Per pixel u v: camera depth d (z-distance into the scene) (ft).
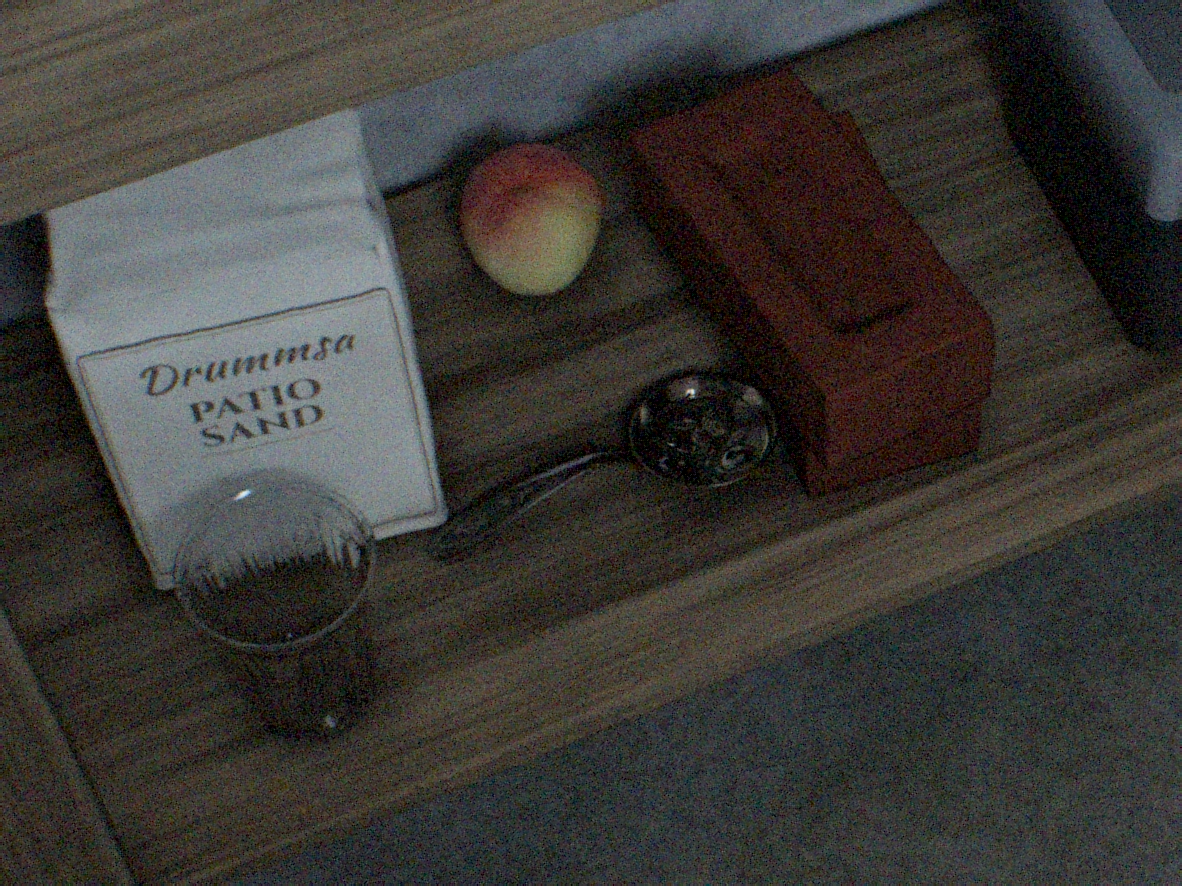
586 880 5.160
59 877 4.098
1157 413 4.998
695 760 5.329
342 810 4.403
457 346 4.969
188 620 4.588
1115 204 4.875
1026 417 4.971
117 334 4.086
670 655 4.622
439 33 3.077
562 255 4.916
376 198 4.262
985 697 5.462
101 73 2.866
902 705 5.437
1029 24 4.991
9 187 2.919
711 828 5.245
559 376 4.947
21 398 4.830
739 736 5.368
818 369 4.469
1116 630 5.578
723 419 4.888
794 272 4.605
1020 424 4.961
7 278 4.970
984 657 5.517
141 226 4.080
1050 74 4.967
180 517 4.460
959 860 5.246
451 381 4.922
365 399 4.373
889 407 4.555
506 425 4.874
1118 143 4.754
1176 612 5.614
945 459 4.897
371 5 2.991
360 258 4.151
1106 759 5.401
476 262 4.974
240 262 4.064
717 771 5.319
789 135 4.768
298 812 4.394
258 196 4.138
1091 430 4.965
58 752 3.859
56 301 4.003
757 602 4.697
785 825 5.262
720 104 4.796
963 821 5.296
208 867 4.324
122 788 4.393
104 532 4.678
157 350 4.126
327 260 4.125
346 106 3.090
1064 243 5.219
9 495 4.707
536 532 4.746
